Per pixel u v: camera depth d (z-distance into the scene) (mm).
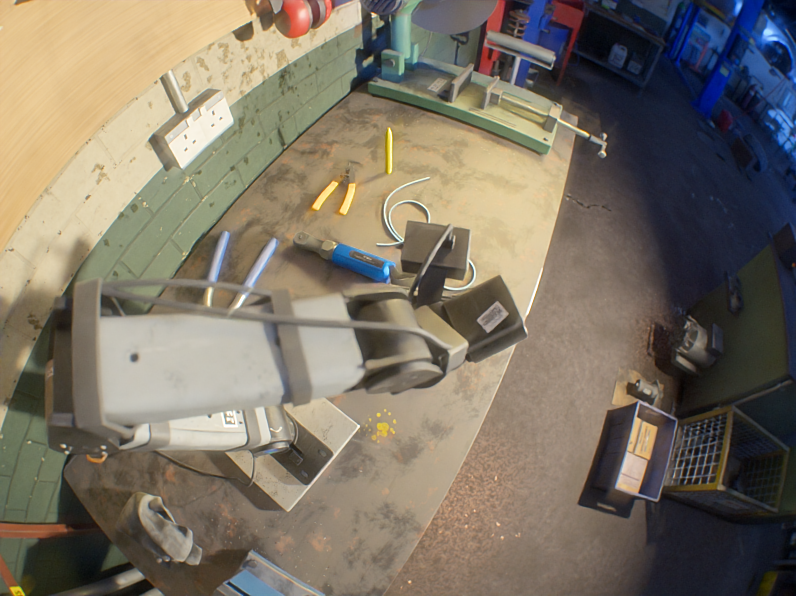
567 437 1322
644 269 1704
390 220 707
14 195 222
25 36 120
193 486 481
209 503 469
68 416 113
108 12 208
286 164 801
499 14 1537
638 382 1310
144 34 283
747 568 671
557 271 1694
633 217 1885
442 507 1221
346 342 209
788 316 628
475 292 277
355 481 498
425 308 287
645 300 1612
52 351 161
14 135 185
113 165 412
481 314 270
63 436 125
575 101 2511
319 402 541
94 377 127
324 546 447
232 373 177
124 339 154
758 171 2384
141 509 413
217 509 466
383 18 859
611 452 1180
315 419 528
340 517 471
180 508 459
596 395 1398
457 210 727
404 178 770
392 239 694
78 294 140
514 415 1382
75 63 216
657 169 2151
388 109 900
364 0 568
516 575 1055
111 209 449
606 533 1091
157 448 227
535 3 1531
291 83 712
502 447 1324
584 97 2571
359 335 228
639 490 1115
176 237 635
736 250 1807
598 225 1840
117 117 371
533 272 659
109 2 198
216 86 526
